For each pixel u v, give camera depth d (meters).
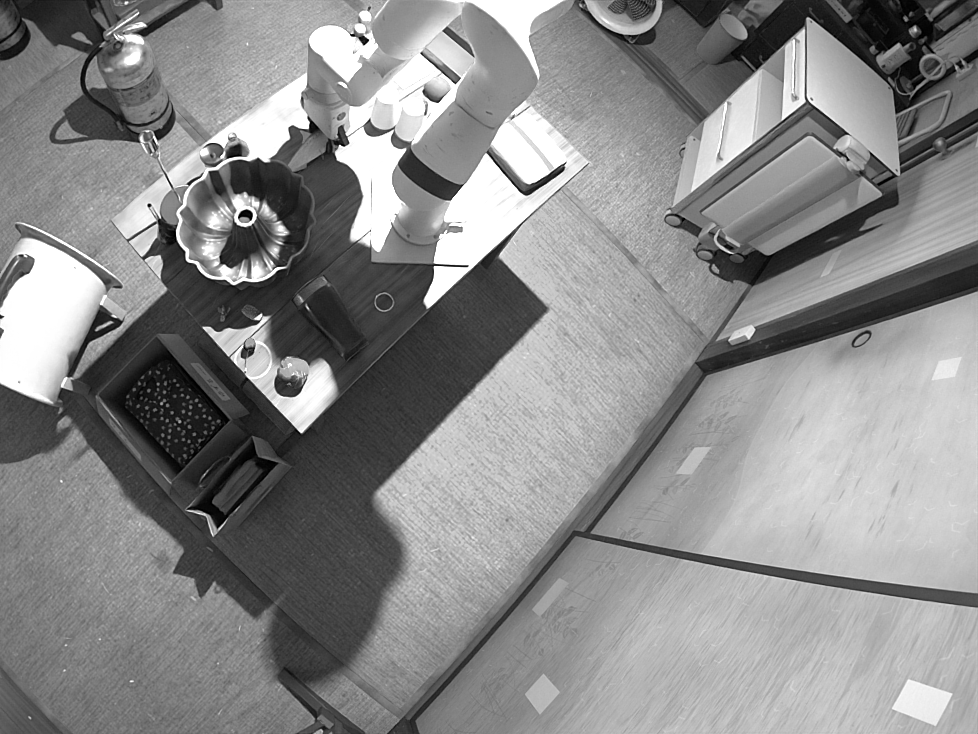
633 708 0.907
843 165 1.330
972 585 0.564
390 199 1.071
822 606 0.745
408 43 0.650
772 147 1.526
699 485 1.447
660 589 1.156
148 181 1.597
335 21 1.884
